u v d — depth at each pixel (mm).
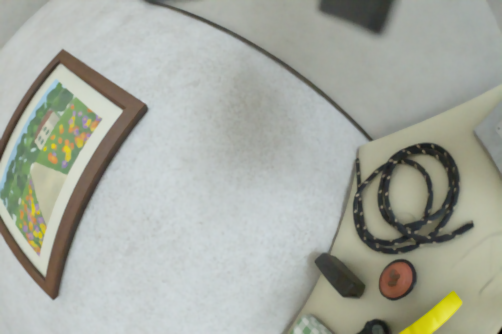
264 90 397
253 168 343
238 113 361
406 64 226
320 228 358
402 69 241
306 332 209
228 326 246
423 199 190
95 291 184
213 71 369
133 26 334
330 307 232
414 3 113
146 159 285
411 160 243
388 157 321
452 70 144
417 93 254
